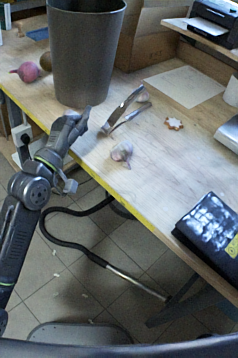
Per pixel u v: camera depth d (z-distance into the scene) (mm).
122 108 616
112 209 1464
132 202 531
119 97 770
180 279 1300
